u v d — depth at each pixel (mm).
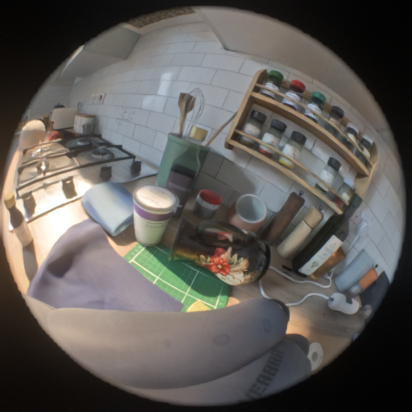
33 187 166
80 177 289
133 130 541
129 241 225
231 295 208
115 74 462
